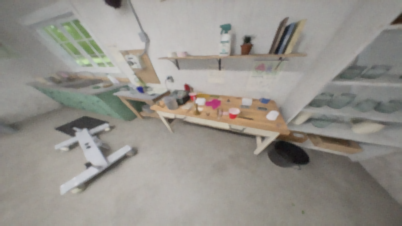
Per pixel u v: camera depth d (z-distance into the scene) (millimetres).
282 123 811
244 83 1127
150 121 1915
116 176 1083
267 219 766
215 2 726
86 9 1063
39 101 2296
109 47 1348
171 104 997
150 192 946
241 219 772
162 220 786
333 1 575
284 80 972
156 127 1756
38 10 1254
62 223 796
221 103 1152
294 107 906
